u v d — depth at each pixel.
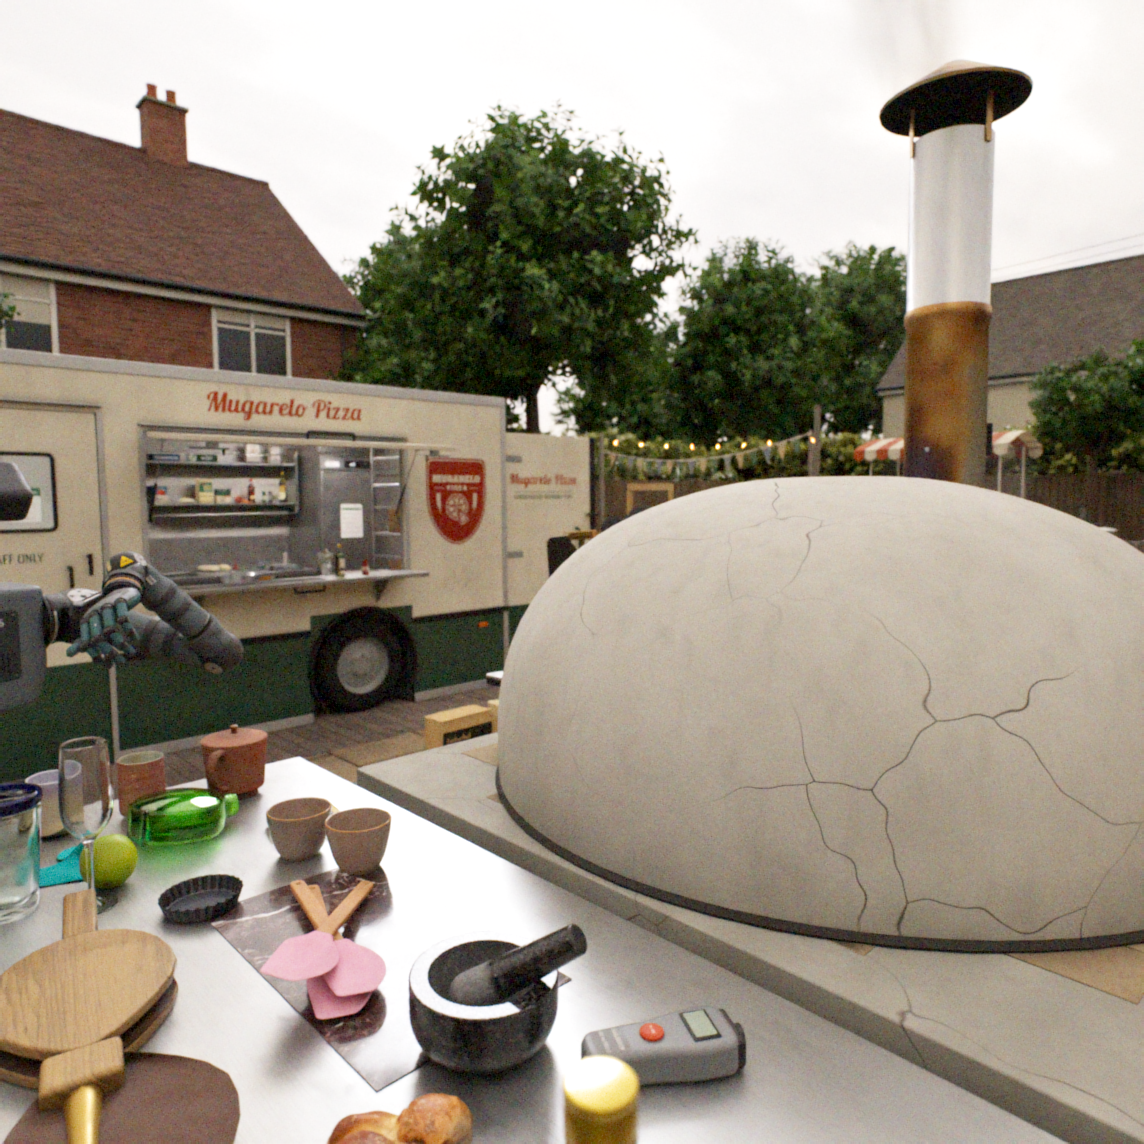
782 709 0.972
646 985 0.851
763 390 23.278
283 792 1.427
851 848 0.926
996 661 0.948
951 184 1.708
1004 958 0.898
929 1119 0.666
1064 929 0.912
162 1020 0.796
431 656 6.105
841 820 0.929
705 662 1.038
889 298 32.424
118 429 4.572
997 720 0.921
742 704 0.993
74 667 4.478
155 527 6.775
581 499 7.205
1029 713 0.924
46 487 6.226
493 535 6.456
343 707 5.664
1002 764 0.908
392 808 1.350
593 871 1.106
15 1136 0.628
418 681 6.035
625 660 1.112
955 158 1.702
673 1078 0.703
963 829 0.904
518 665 1.344
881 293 32.365
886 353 31.476
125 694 4.662
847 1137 0.648
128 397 4.600
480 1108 0.682
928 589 1.010
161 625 1.558
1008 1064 0.732
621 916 1.060
